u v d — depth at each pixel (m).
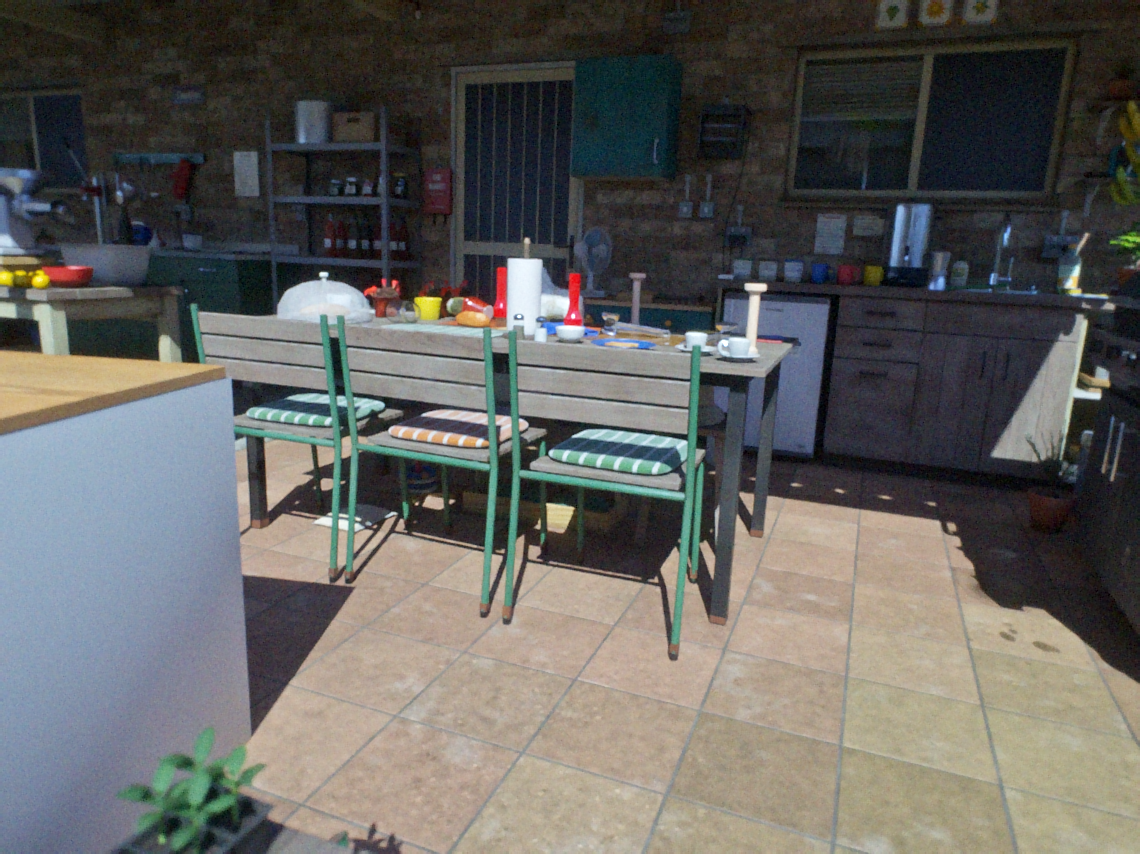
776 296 3.770
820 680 1.911
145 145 5.822
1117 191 2.907
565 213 4.727
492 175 4.855
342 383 5.079
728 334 2.413
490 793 1.473
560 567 2.530
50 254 5.568
